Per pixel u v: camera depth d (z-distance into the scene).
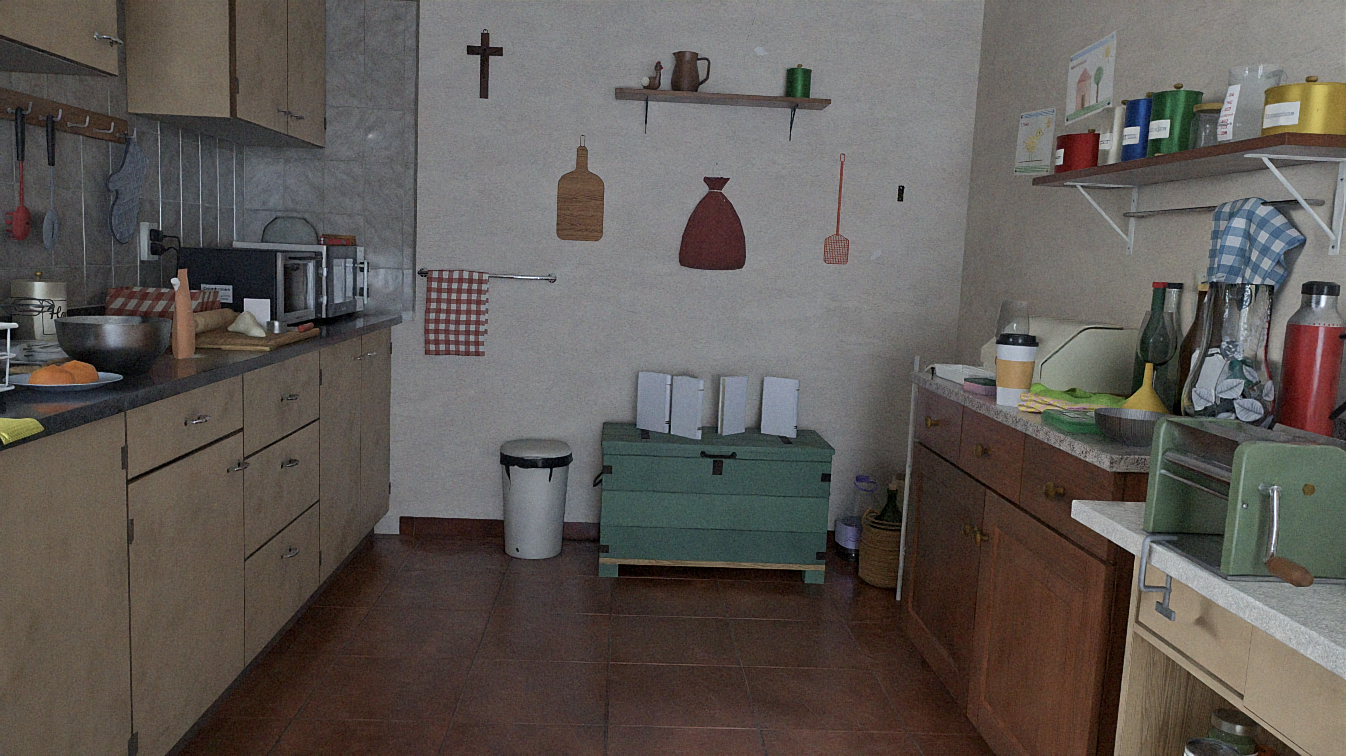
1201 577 1.258
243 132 3.318
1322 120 1.754
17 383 1.696
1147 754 1.633
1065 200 3.059
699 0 3.793
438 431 3.961
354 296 3.714
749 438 3.699
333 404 3.125
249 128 3.184
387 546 3.837
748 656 2.939
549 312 3.919
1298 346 1.772
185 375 1.999
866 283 3.956
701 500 3.573
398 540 3.920
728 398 3.730
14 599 1.498
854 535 3.873
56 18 1.989
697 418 3.617
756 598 3.441
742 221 3.905
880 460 4.050
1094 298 2.845
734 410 3.766
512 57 3.791
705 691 2.689
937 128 3.890
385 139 3.810
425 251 3.870
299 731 2.374
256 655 2.536
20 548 1.508
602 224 3.868
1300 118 1.768
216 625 2.268
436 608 3.209
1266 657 1.247
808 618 3.273
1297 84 1.766
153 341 1.954
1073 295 2.978
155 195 3.096
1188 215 2.388
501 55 3.774
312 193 3.825
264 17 3.104
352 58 3.768
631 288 3.921
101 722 1.771
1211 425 1.360
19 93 2.362
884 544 3.576
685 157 3.865
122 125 2.845
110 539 1.775
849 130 3.877
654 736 2.427
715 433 3.770
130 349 1.920
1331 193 1.908
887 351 3.994
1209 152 1.929
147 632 1.932
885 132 3.884
